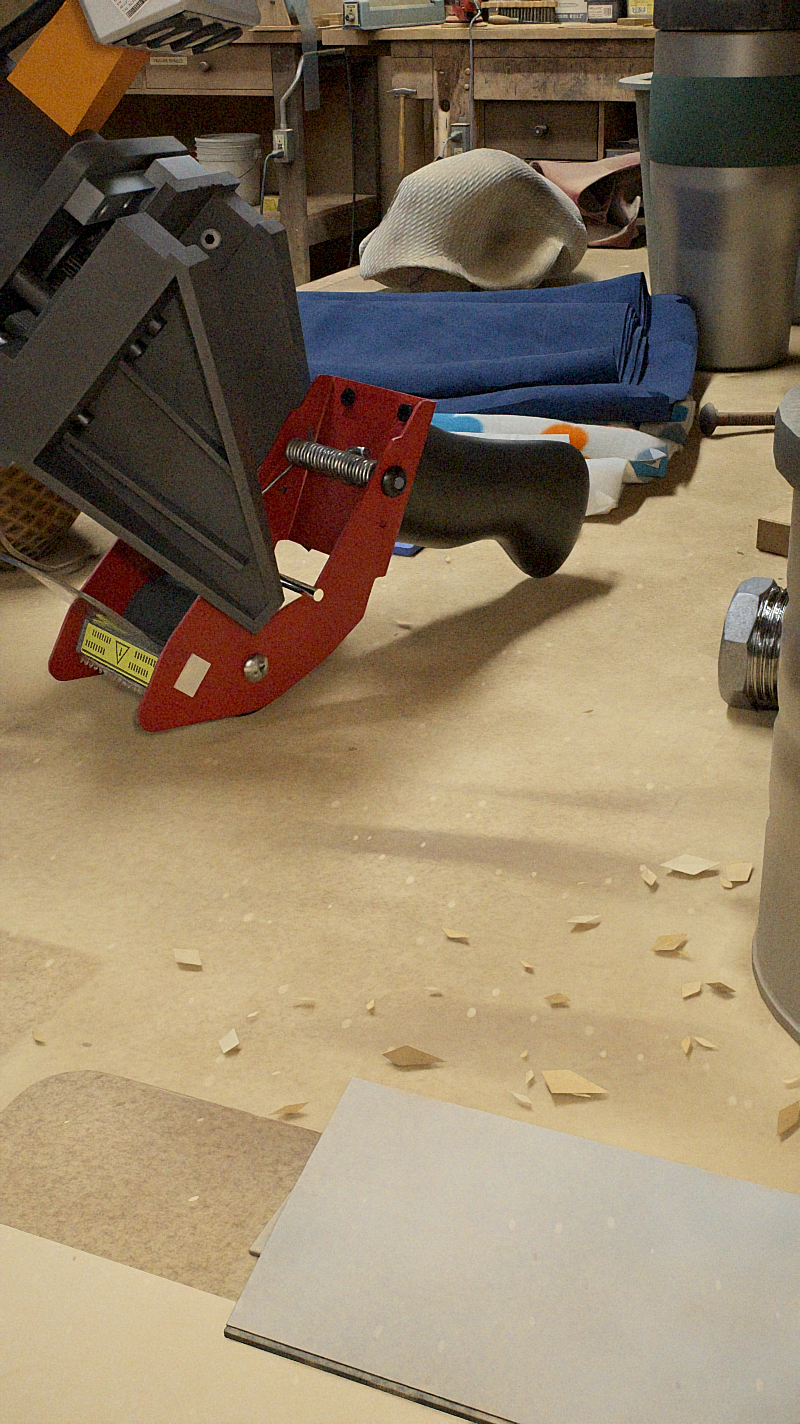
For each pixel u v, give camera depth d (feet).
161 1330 0.808
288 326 1.580
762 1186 0.819
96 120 1.412
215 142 18.663
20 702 1.536
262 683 1.473
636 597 1.749
